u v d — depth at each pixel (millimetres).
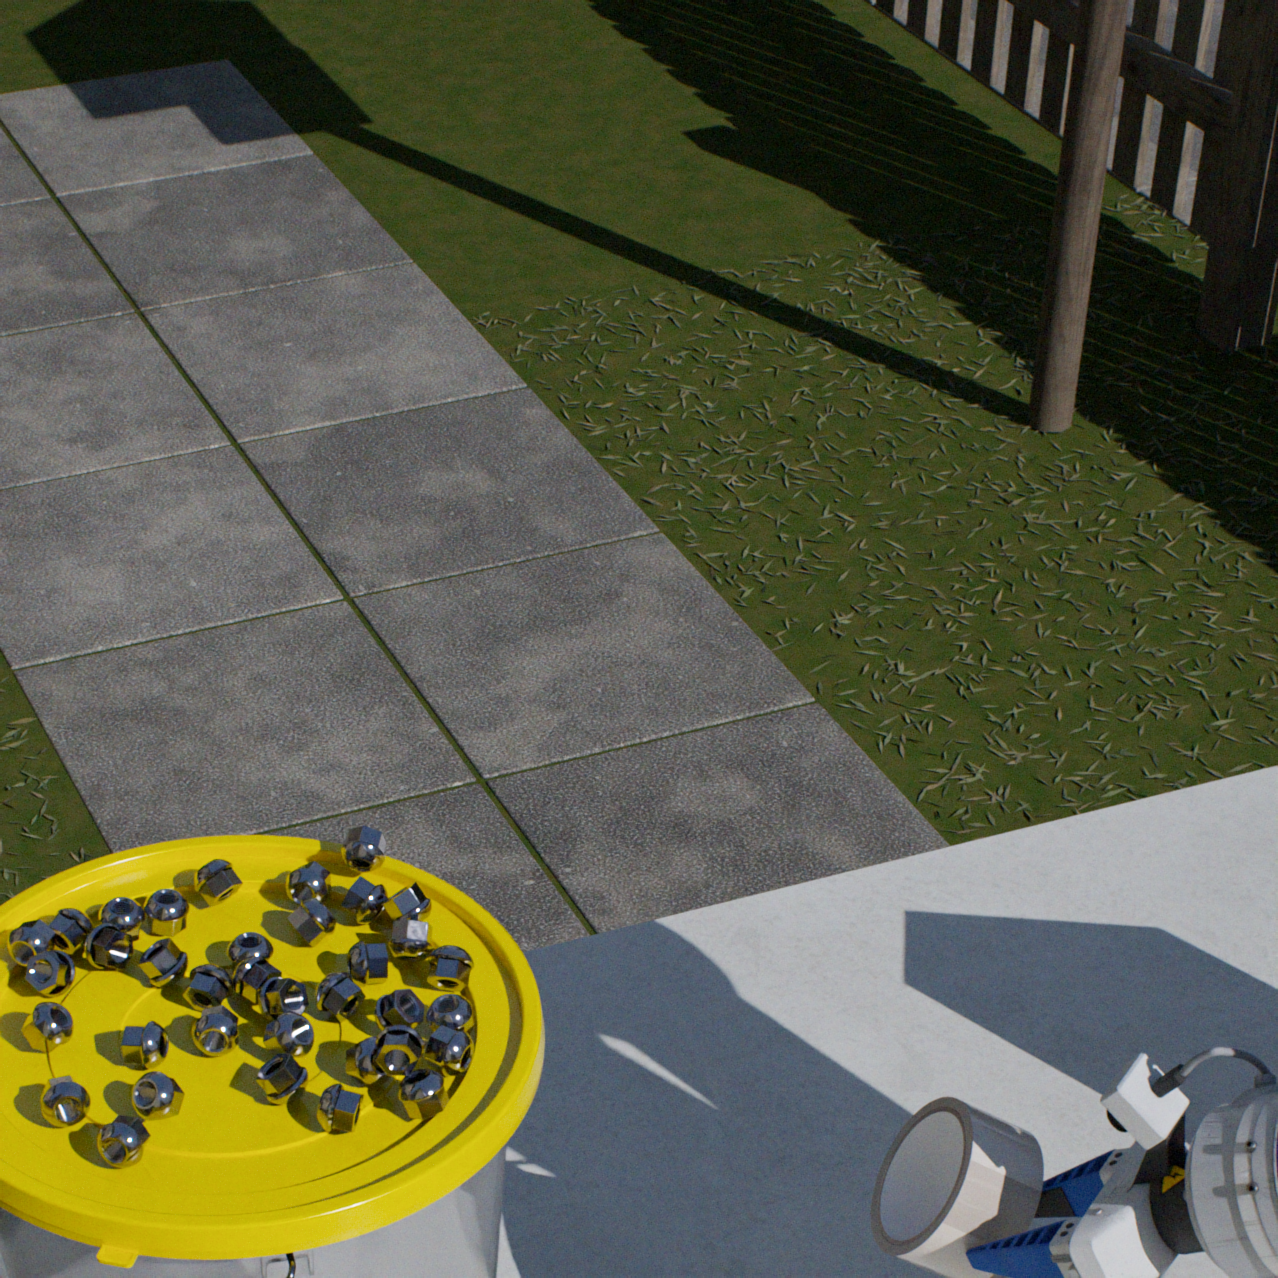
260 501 4477
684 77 5768
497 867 3758
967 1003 2150
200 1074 1511
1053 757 3956
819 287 5053
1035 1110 2059
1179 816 2331
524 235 5212
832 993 2159
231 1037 1507
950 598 4269
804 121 5602
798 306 4989
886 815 3845
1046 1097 2069
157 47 5886
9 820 3843
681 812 3850
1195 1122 2049
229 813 3849
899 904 2242
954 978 2173
